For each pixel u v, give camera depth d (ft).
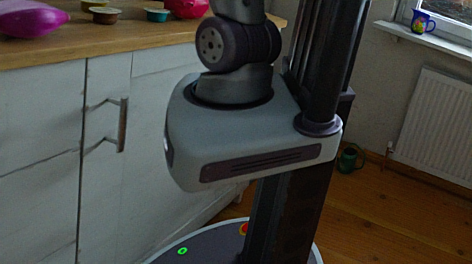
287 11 5.371
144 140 2.250
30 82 1.501
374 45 5.271
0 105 1.426
